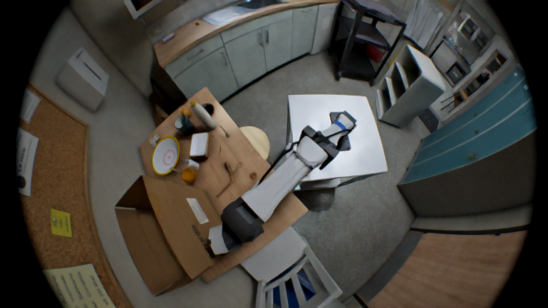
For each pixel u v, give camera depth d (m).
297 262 1.153
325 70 1.795
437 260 0.525
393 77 1.340
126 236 0.241
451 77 1.755
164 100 1.484
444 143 0.864
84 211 0.169
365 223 1.227
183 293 0.346
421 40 1.023
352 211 1.272
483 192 0.318
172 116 0.768
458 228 0.517
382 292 0.750
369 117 0.680
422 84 0.809
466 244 0.340
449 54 1.394
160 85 1.290
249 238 0.253
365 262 1.102
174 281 0.290
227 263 0.535
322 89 1.688
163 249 0.353
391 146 1.450
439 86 0.709
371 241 1.166
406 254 0.911
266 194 0.267
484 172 0.302
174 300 0.283
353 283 1.039
